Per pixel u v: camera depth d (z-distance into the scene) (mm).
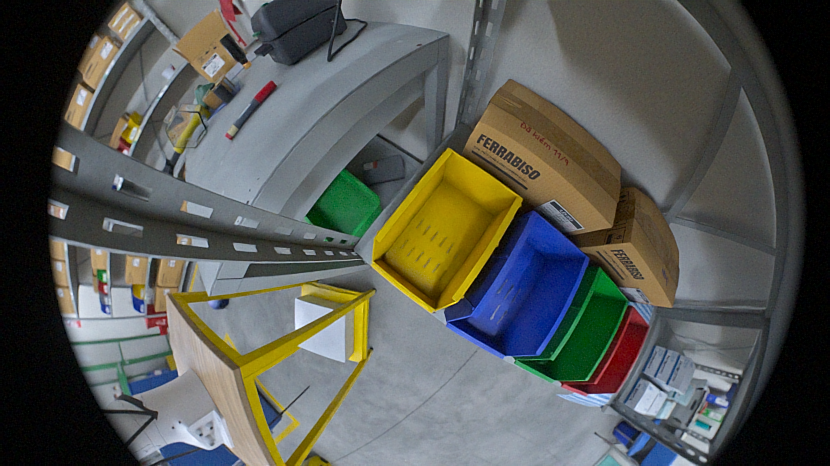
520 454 470
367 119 290
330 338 575
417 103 508
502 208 308
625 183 226
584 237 260
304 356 743
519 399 653
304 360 735
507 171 257
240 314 784
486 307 314
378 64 192
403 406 672
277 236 148
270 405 571
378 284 870
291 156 167
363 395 689
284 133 166
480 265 220
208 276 121
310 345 561
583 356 203
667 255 136
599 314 238
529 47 181
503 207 302
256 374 311
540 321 232
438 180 341
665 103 77
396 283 280
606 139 206
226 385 84
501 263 231
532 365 253
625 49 78
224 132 185
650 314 260
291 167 176
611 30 73
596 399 207
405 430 611
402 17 240
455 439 579
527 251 339
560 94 215
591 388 194
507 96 217
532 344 209
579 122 228
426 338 795
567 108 226
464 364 748
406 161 864
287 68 218
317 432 200
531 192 256
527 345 217
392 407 669
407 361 759
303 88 189
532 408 619
